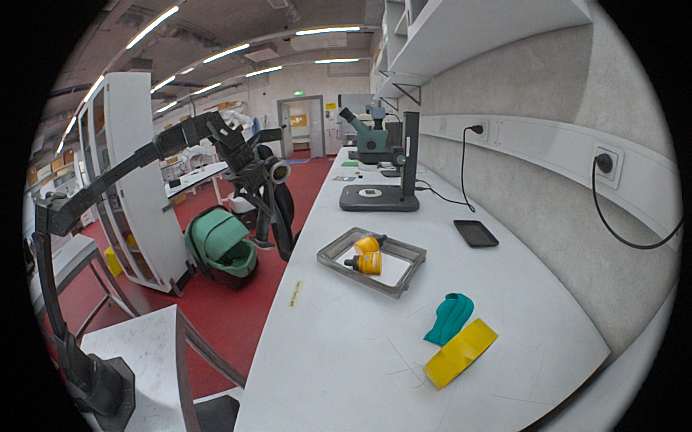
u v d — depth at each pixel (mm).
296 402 198
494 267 431
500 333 268
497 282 384
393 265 465
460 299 299
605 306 165
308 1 2057
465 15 298
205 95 4987
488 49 469
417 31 477
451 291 381
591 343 153
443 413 171
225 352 862
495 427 126
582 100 191
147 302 1033
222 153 285
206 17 1579
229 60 4006
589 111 182
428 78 1128
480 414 153
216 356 465
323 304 369
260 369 238
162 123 5381
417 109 1531
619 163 115
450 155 1055
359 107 3558
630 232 119
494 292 359
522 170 502
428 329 306
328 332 312
